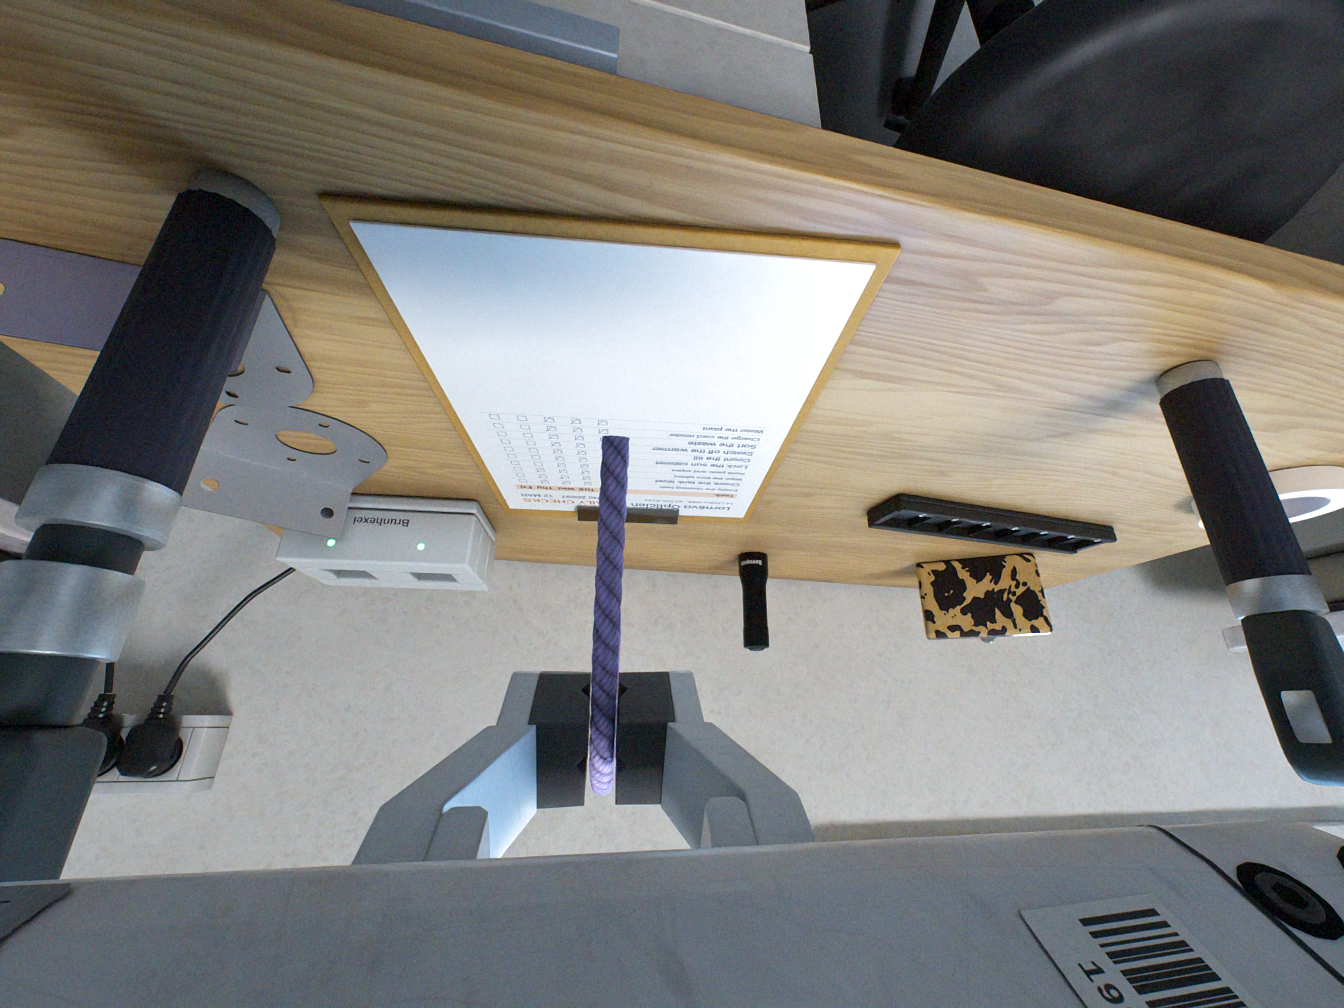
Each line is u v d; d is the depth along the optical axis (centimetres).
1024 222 21.5
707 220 21.3
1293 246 51.0
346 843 53.8
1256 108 34.4
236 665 56.9
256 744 54.9
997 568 61.8
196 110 17.6
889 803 67.5
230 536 61.1
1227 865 6.3
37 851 13.1
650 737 9.2
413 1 21.0
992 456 39.7
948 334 27.4
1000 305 25.5
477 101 17.3
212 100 17.3
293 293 25.1
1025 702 77.0
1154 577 91.1
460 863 5.7
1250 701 86.4
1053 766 74.5
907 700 73.0
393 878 5.4
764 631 58.8
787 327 26.3
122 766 47.0
